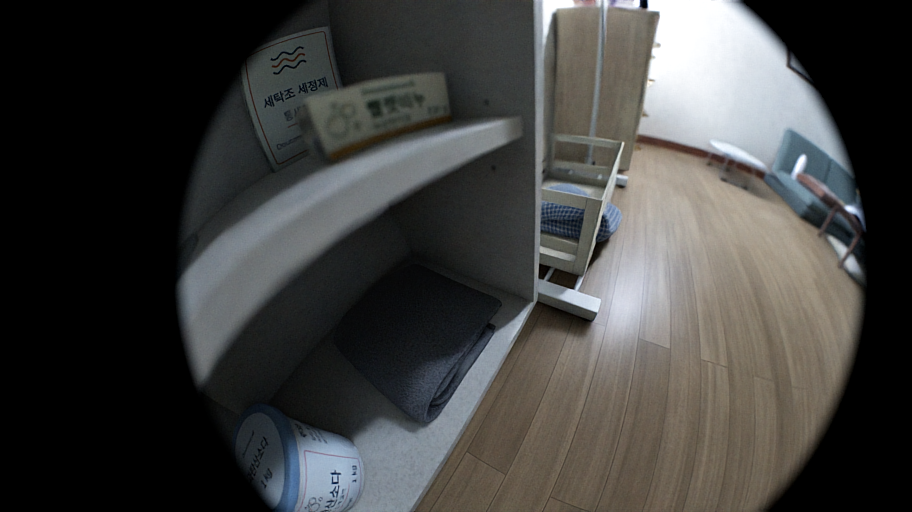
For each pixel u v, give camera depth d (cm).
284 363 23.2
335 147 9.4
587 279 53.4
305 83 13.0
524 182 20.4
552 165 86.8
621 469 24.7
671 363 36.2
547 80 77.8
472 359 26.8
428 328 28.1
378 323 28.2
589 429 29.7
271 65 8.3
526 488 24.0
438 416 22.6
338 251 29.7
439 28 12.4
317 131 8.1
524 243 26.4
